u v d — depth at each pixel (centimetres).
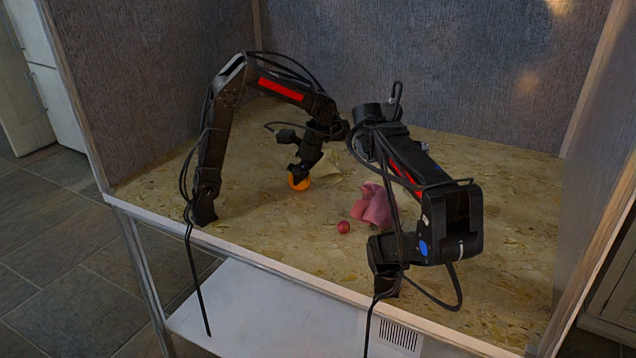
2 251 237.1
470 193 61.2
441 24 139.1
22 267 226.4
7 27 274.5
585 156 100.8
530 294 92.5
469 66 141.5
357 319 157.9
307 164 117.3
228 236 109.8
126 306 203.6
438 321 86.9
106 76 118.8
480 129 150.4
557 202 120.2
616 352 179.7
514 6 126.7
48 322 196.4
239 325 166.3
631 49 83.2
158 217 118.6
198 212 110.8
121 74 123.0
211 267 224.7
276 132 118.7
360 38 154.9
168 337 167.4
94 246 239.6
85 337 189.3
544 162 138.4
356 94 167.3
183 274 220.7
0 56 294.5
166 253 234.1
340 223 108.7
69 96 110.0
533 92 136.0
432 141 151.3
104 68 117.6
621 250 164.3
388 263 88.1
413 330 92.5
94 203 273.9
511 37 131.2
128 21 120.5
